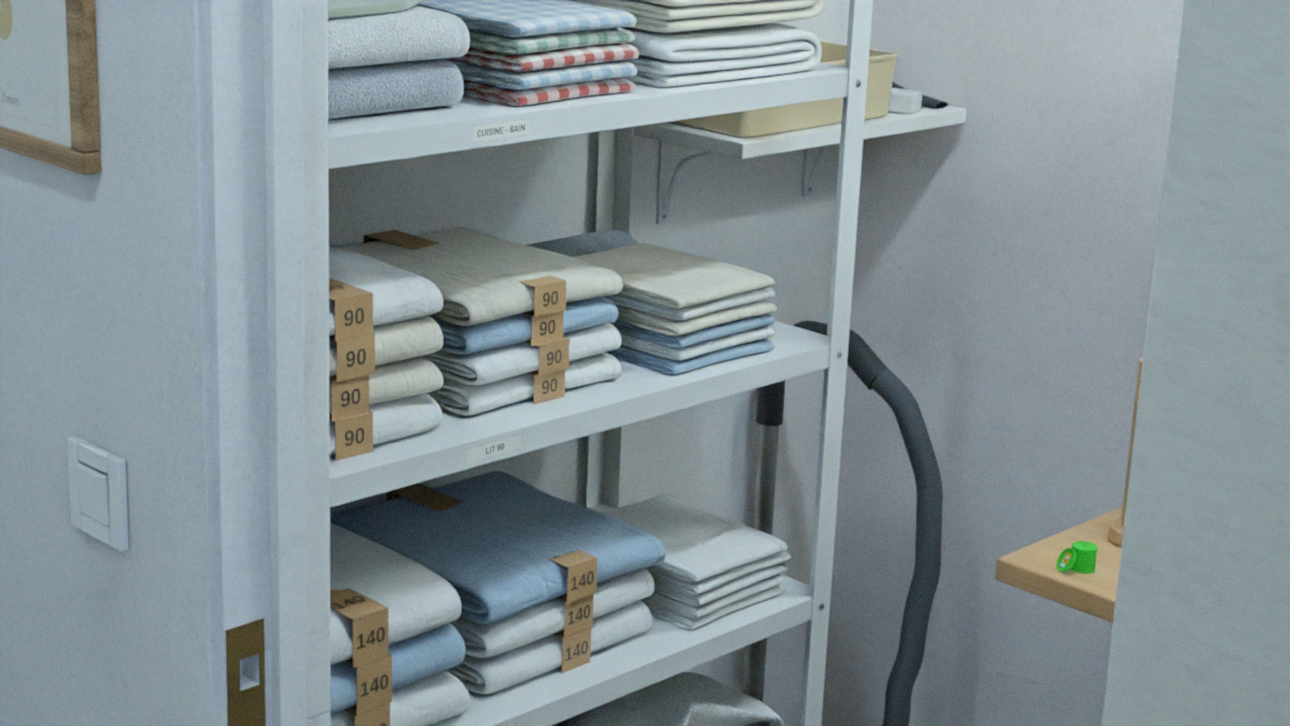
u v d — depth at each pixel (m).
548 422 2.092
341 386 1.936
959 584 3.010
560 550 2.266
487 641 2.174
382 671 2.044
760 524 2.977
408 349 1.981
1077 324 2.785
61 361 1.774
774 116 2.567
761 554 2.435
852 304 3.059
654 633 2.374
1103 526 2.485
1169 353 0.931
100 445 1.753
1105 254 2.734
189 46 1.530
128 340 1.689
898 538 3.077
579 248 2.488
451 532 2.305
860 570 3.142
